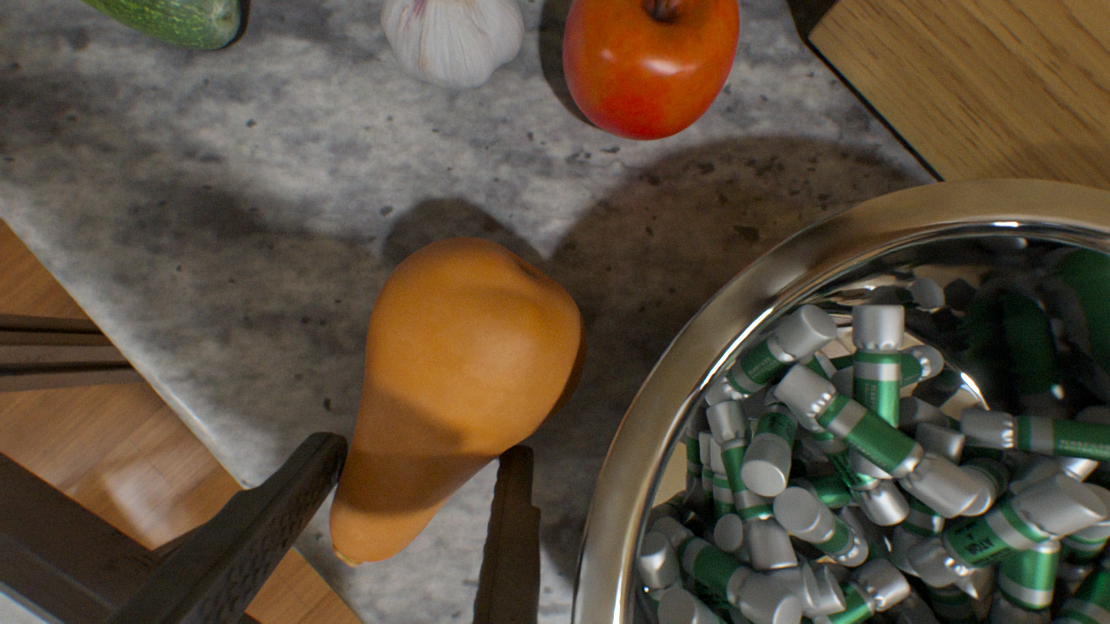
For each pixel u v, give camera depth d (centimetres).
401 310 12.0
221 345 17.7
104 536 21.2
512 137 18.7
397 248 18.2
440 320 11.6
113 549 20.9
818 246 10.7
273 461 17.4
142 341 17.5
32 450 103.3
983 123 16.2
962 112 16.5
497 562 11.0
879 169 19.3
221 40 17.2
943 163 18.4
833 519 13.8
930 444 16.1
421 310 11.7
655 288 18.5
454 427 12.2
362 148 18.4
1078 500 12.0
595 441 18.0
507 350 11.5
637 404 10.4
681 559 15.6
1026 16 13.3
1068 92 13.8
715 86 14.8
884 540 18.0
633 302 18.5
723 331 10.5
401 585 17.3
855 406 13.4
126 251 17.8
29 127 18.0
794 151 19.2
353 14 18.8
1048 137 15.0
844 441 13.5
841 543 14.3
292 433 17.6
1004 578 14.7
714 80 14.5
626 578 10.0
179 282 17.8
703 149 19.0
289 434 17.6
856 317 14.2
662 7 14.4
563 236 18.5
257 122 18.4
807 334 13.6
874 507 15.3
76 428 104.0
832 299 17.1
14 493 20.5
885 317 13.6
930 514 16.0
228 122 18.3
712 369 10.4
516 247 18.4
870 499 15.3
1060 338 14.8
